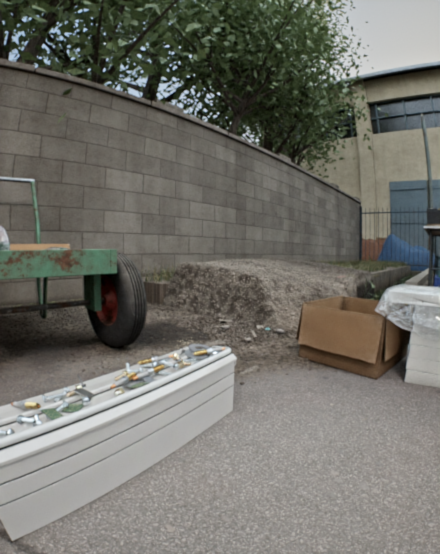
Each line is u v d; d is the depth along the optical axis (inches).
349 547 10.52
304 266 91.41
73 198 88.30
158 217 113.65
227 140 139.47
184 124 118.89
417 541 9.62
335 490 15.33
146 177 107.97
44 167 80.00
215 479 17.34
